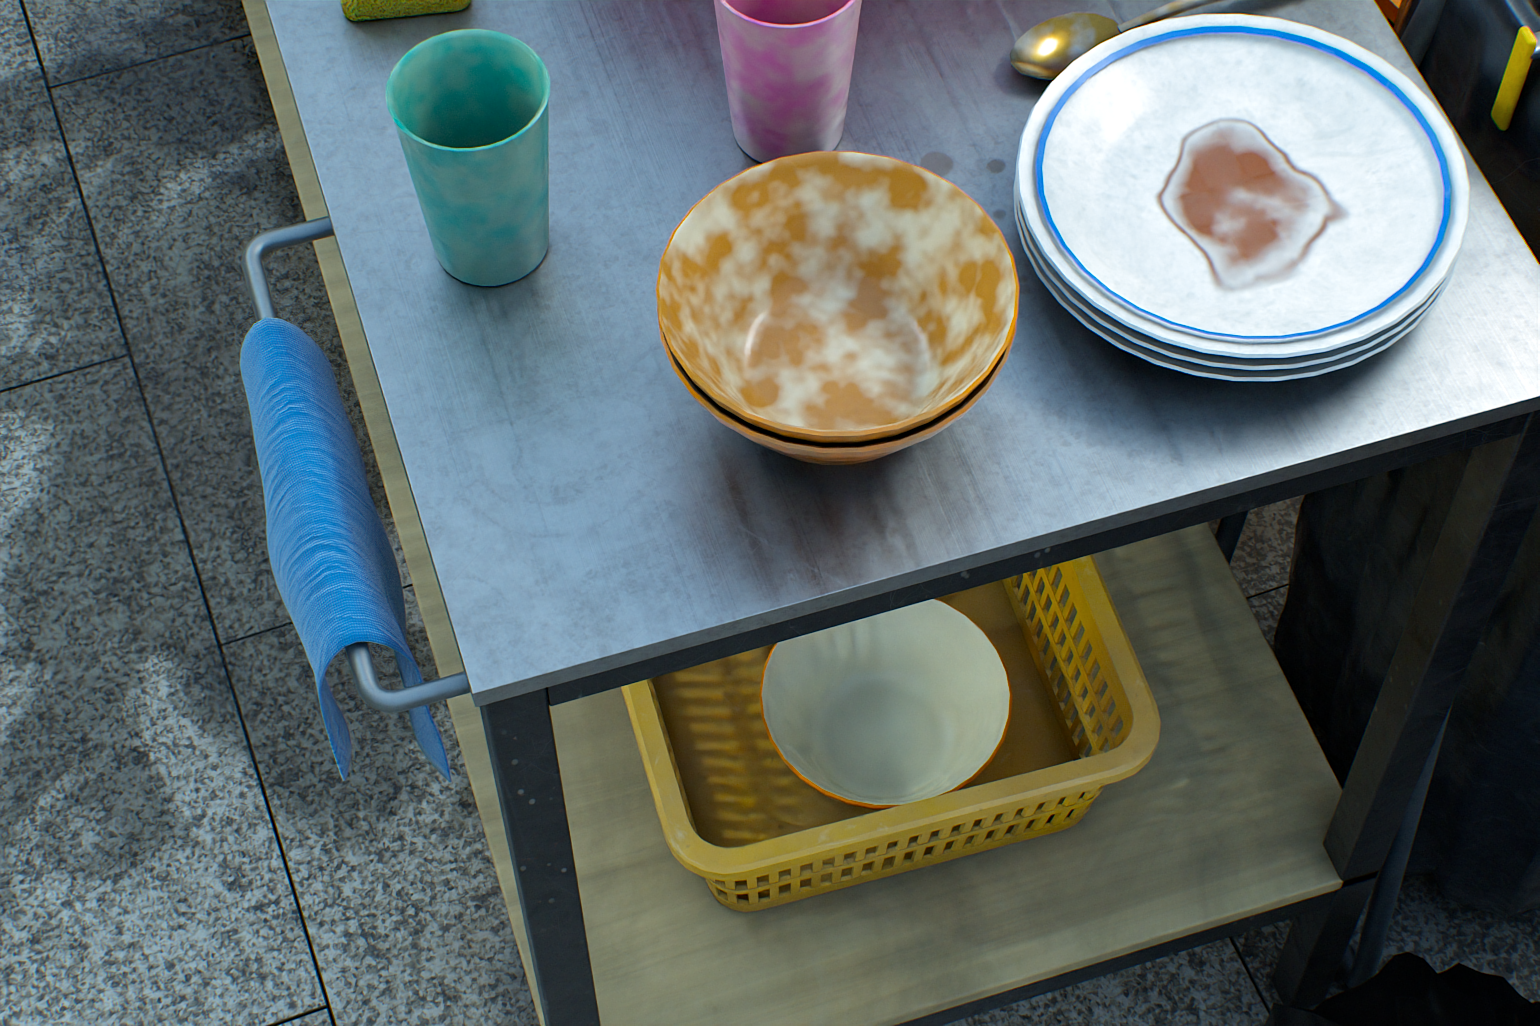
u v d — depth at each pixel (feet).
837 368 3.767
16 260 7.042
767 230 3.788
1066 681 5.331
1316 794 5.334
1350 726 5.620
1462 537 4.231
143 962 5.905
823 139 4.042
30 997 5.862
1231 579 5.623
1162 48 4.046
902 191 3.763
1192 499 3.750
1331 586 5.595
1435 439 3.865
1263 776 5.358
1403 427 3.793
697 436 3.800
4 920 5.967
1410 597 5.186
